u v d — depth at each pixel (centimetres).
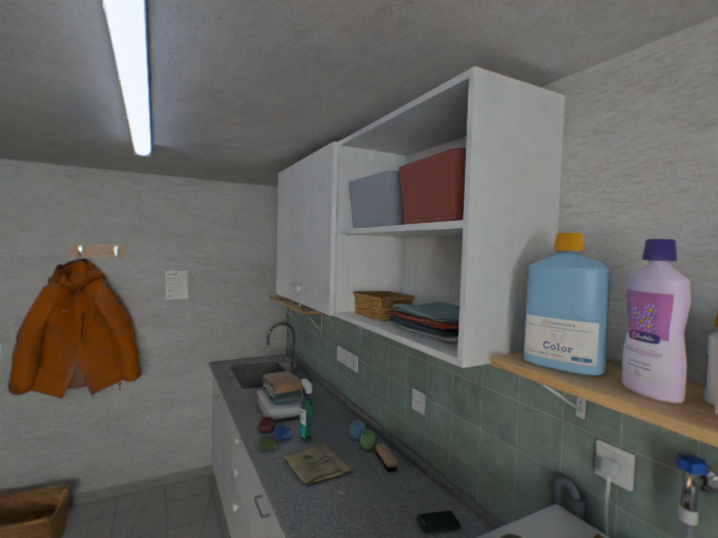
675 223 85.2
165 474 293.8
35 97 135.3
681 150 84.3
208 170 258.9
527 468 117.6
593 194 101.1
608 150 97.8
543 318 87.7
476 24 84.4
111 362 264.5
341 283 163.4
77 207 260.0
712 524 78.6
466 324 95.8
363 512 135.1
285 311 330.3
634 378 73.3
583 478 102.3
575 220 105.4
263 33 90.4
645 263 90.4
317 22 85.4
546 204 107.0
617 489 94.7
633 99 92.8
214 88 123.0
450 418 148.2
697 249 81.7
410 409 171.3
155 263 283.2
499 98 96.9
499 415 127.2
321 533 124.6
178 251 289.7
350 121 151.0
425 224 110.0
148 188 278.6
